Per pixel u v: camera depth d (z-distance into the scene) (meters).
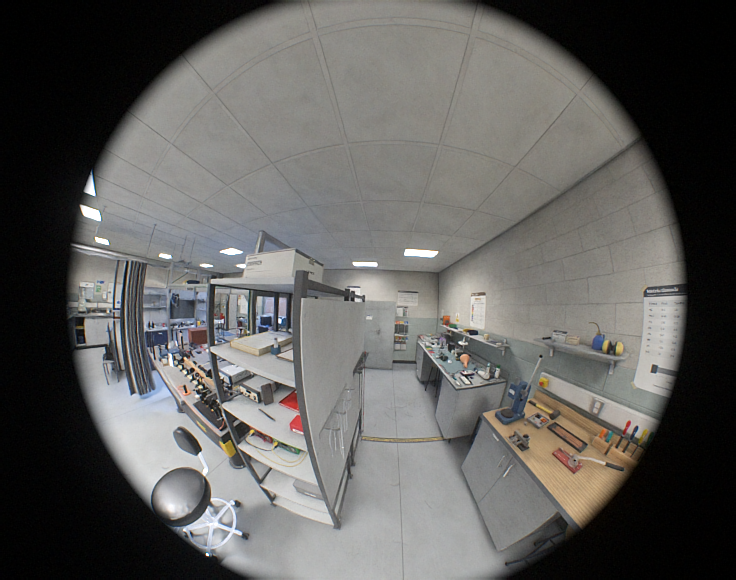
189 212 0.756
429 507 0.414
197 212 0.821
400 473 0.803
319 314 0.455
